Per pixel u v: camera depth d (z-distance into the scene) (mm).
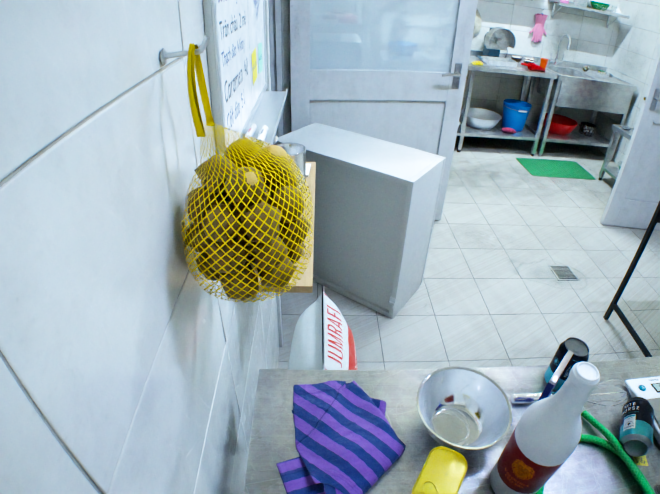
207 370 632
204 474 592
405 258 1921
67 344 258
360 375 776
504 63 3604
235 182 433
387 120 2459
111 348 322
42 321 231
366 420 676
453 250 2610
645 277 2406
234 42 718
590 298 2238
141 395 382
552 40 3896
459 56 2264
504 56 3991
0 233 194
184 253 499
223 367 744
